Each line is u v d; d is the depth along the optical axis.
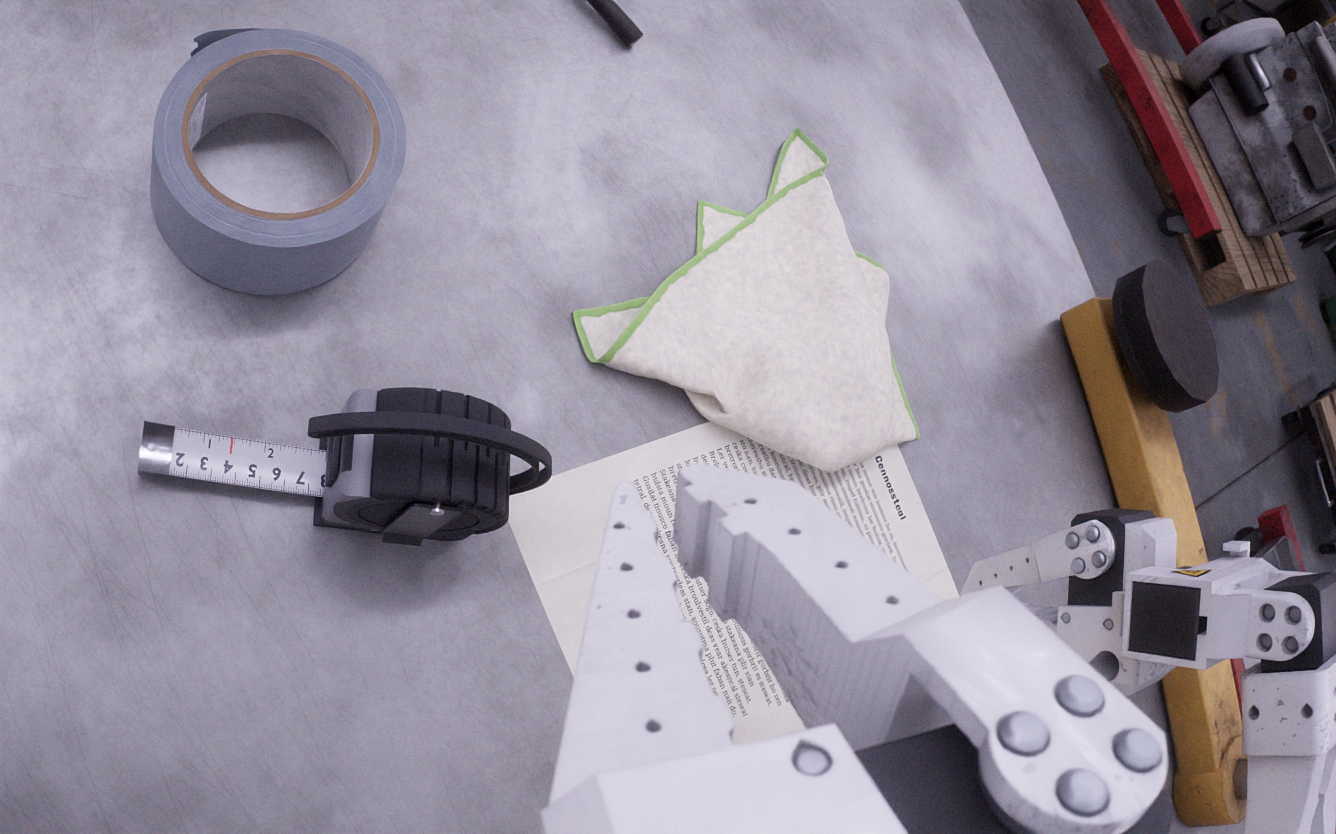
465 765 0.344
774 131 0.556
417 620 0.354
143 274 0.335
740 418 0.447
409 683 0.344
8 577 0.272
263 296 0.361
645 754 0.098
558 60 0.486
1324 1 2.849
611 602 0.122
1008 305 0.627
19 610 0.270
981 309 0.607
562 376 0.425
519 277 0.430
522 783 0.353
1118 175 2.287
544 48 0.483
